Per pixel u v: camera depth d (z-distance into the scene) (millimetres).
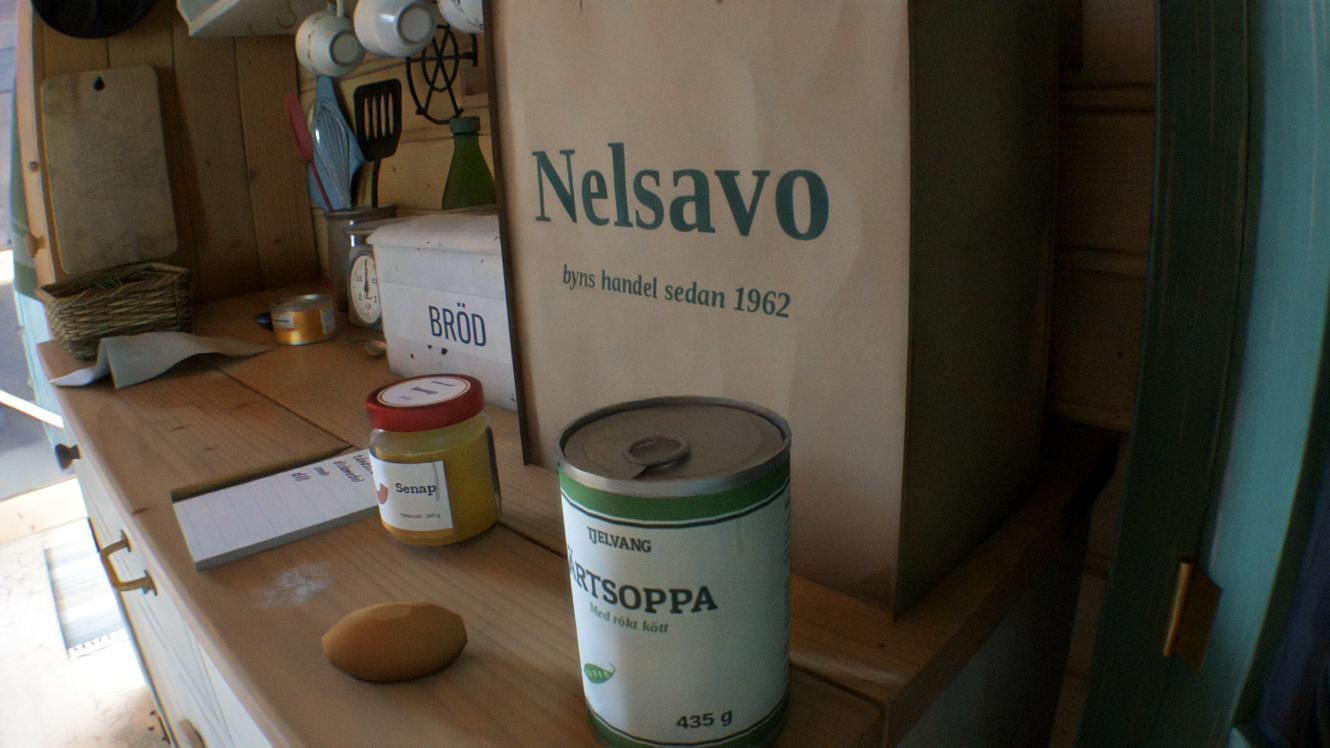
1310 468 218
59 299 821
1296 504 222
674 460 243
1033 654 484
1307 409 214
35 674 1541
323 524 433
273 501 459
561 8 392
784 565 256
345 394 683
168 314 925
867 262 306
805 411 344
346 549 413
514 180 460
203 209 1182
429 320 667
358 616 311
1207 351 268
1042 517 410
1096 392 523
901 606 335
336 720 281
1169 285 290
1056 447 498
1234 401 252
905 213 291
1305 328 214
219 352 862
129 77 1029
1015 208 358
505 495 474
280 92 1241
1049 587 480
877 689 290
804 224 321
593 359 439
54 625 1751
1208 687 263
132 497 480
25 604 1834
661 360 401
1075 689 581
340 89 1164
